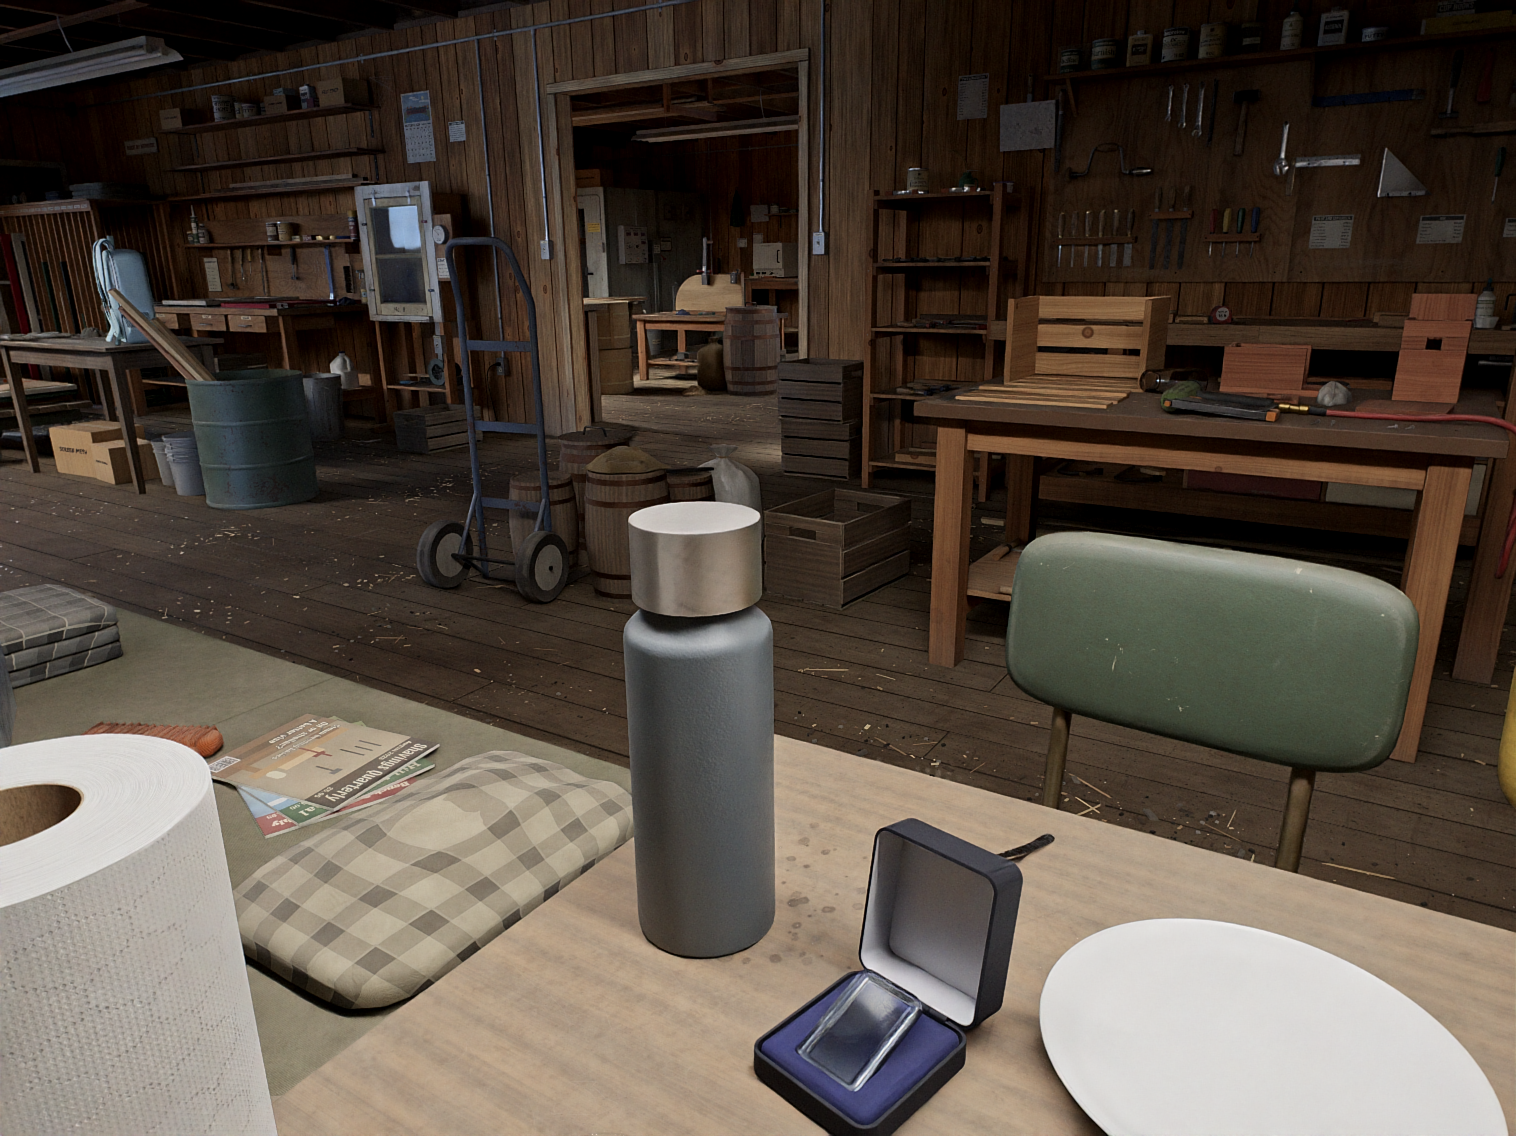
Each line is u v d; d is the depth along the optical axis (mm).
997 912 498
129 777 328
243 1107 338
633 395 8909
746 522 539
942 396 2827
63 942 274
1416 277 4109
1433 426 2235
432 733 1626
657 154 13935
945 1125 475
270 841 1329
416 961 1031
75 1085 284
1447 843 2038
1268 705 1023
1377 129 4054
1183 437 2455
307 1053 971
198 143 8184
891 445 5572
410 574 3901
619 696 2784
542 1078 506
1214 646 1047
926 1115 480
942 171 5041
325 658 3082
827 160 5350
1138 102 4484
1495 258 3959
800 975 575
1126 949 570
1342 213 4187
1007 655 1193
